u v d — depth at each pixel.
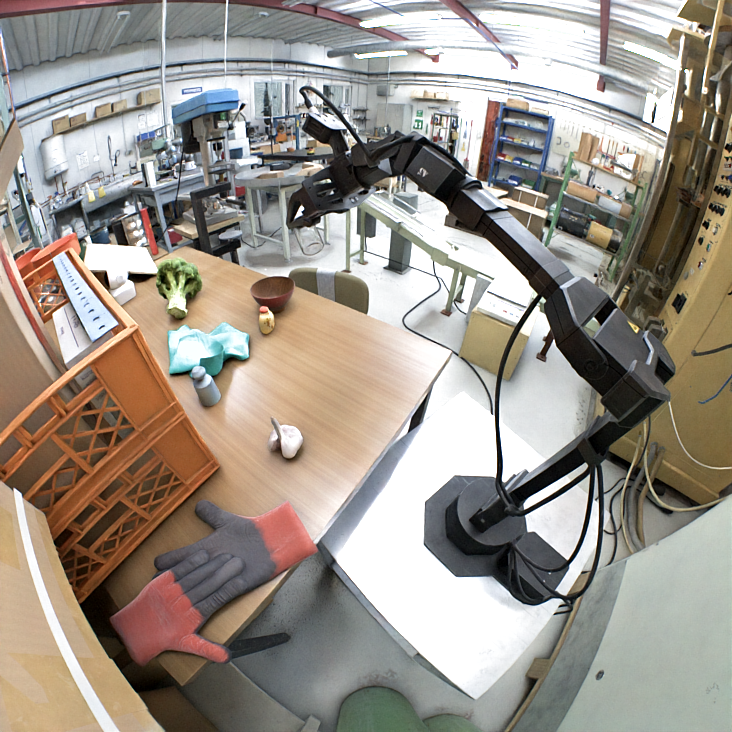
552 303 0.223
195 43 2.987
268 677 0.601
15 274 0.181
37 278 0.408
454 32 3.571
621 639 0.363
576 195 2.767
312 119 0.308
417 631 0.363
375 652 0.708
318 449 0.487
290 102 5.598
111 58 2.008
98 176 3.247
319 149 3.910
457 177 0.251
